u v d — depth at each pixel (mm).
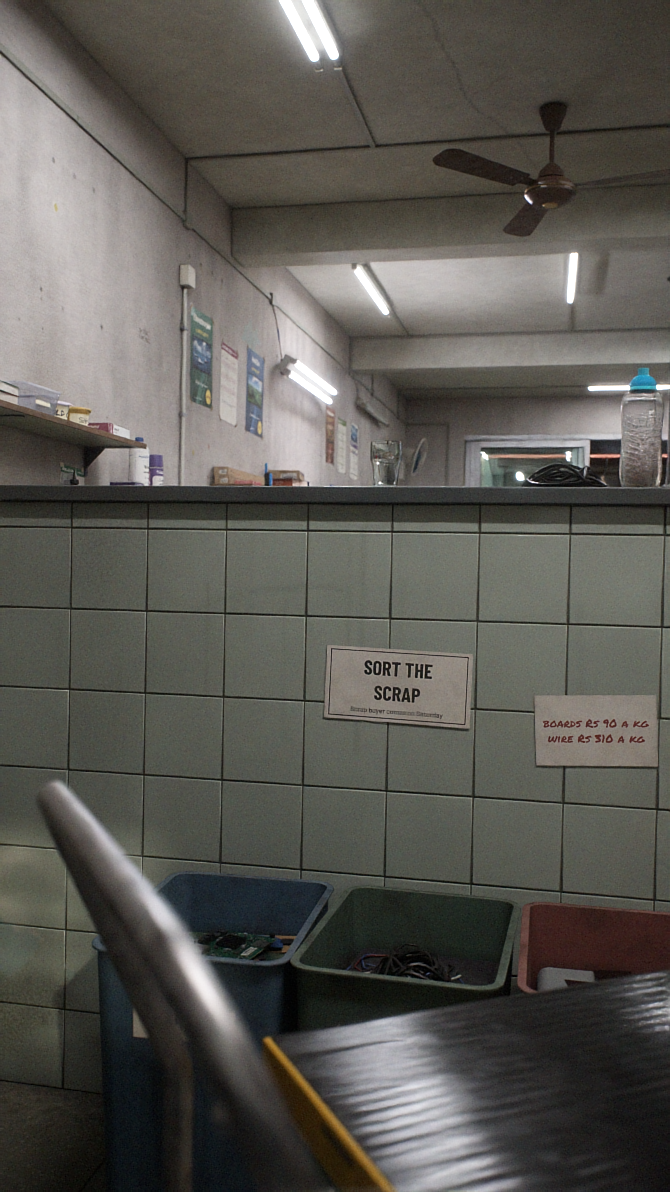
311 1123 739
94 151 3984
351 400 8758
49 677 2000
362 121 4439
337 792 1882
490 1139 688
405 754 1854
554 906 1730
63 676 1994
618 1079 774
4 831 2027
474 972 1675
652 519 1754
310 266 6633
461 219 5328
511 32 3710
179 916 1855
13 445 3458
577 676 1786
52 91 3631
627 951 1706
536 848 1808
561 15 3591
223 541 1918
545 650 1797
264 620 1905
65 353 3796
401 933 1787
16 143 3431
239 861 1925
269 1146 368
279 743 1904
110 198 4131
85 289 3939
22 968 2025
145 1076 1497
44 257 3629
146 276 4496
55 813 606
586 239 5200
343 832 1881
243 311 5829
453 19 3630
